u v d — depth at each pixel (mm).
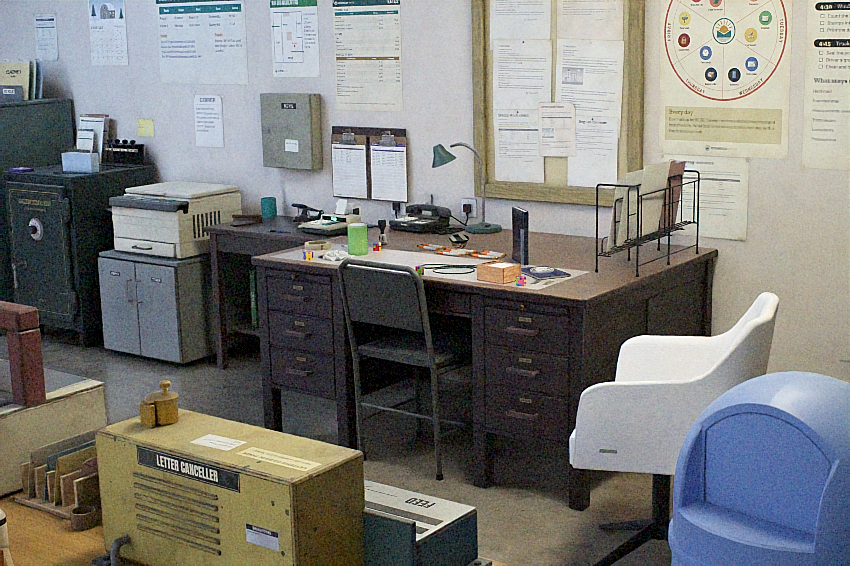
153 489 2084
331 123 6312
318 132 6336
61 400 2575
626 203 4655
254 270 6414
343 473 1986
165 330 6437
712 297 5250
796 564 2148
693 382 3580
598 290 4420
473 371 4636
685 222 5004
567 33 5410
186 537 2061
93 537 2288
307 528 1928
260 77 6542
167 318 6411
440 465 4789
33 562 2184
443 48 5828
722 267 5199
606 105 5359
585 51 5372
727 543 2207
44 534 2306
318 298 5031
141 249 6450
